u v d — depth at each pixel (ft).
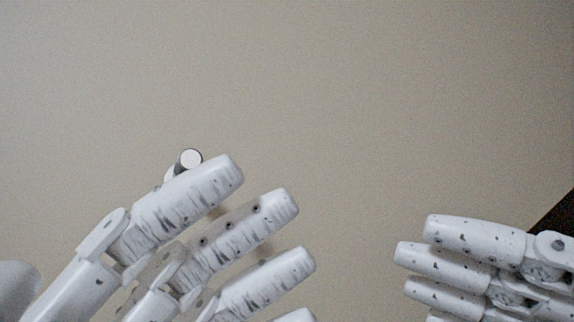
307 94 0.927
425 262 0.457
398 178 0.952
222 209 0.806
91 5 0.816
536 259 0.379
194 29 0.876
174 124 0.815
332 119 0.932
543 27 1.254
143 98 0.807
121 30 0.824
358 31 1.015
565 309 0.404
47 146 0.731
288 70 0.926
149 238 0.336
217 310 0.395
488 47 1.151
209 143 0.828
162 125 0.807
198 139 0.823
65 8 0.798
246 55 0.901
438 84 1.058
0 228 0.678
